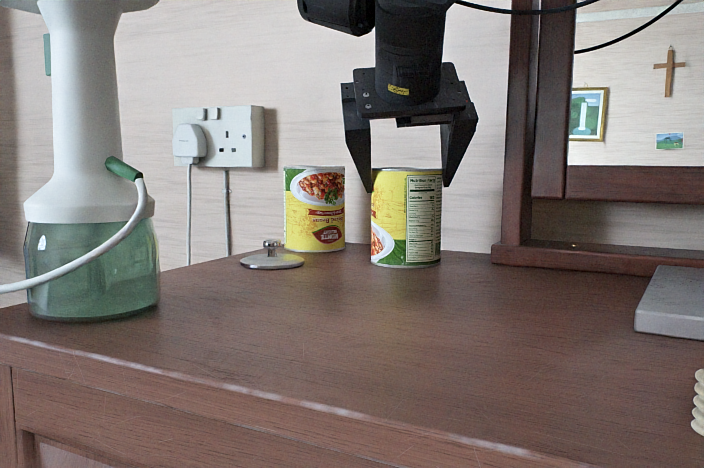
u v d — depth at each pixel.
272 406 0.306
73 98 0.427
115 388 0.359
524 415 0.282
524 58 0.633
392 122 0.797
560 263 0.628
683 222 0.655
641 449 0.250
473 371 0.339
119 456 0.384
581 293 0.527
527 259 0.643
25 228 1.174
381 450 0.280
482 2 0.726
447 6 0.511
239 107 0.866
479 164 0.750
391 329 0.418
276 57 0.867
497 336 0.403
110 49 0.441
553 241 0.680
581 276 0.599
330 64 0.829
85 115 0.430
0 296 1.237
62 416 0.405
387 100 0.582
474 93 0.743
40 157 1.129
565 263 0.625
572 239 0.710
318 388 0.314
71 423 0.401
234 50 0.899
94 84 0.431
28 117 1.132
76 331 0.412
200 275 0.599
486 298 0.508
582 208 0.701
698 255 0.590
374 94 0.592
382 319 0.443
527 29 0.629
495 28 0.722
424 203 0.632
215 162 0.897
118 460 0.387
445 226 0.780
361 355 0.365
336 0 0.537
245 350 0.373
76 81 0.427
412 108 0.575
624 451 0.248
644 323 0.408
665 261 0.582
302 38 0.844
